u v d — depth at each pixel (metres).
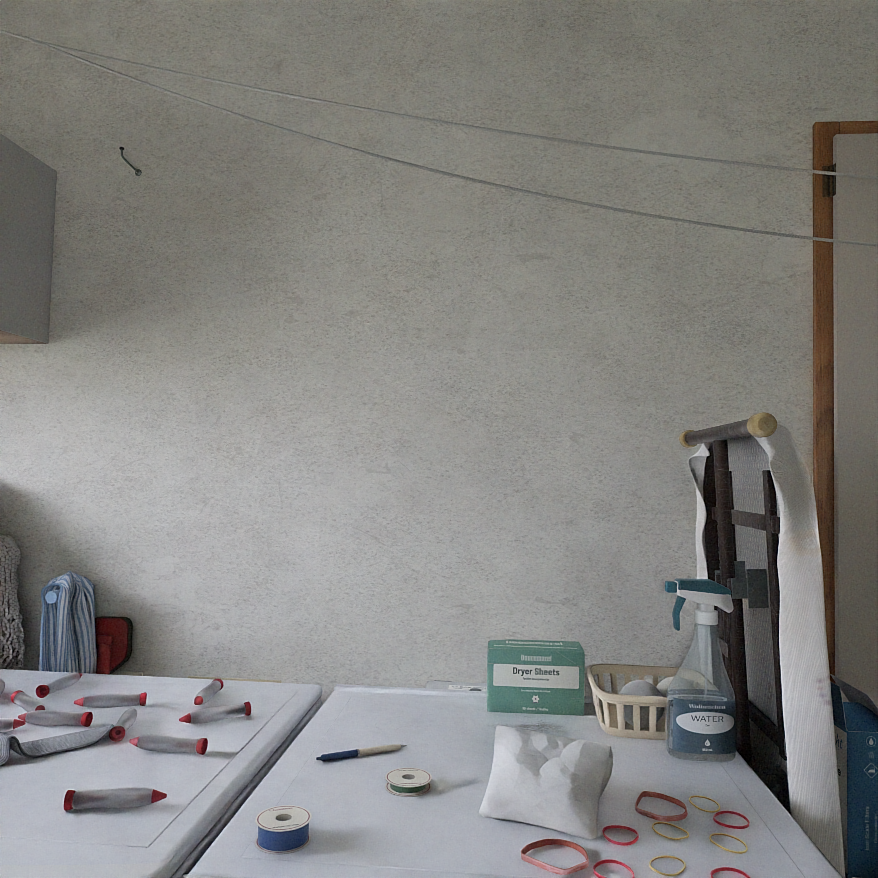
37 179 1.608
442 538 1.559
